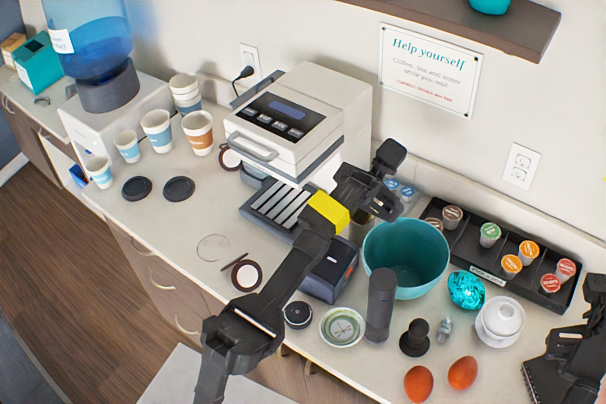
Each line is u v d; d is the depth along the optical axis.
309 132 0.958
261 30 1.243
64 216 2.463
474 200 1.140
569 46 0.763
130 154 1.351
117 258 2.254
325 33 1.120
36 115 1.859
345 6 1.031
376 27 1.019
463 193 1.148
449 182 1.155
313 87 1.066
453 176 1.141
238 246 1.154
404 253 1.081
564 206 1.000
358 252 1.059
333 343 0.947
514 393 0.854
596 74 0.758
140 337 1.953
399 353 0.944
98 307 2.059
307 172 0.993
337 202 0.789
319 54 1.177
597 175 0.891
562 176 0.956
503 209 1.097
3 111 2.450
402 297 0.955
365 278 1.075
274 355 1.225
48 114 1.852
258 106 1.026
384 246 1.069
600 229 0.965
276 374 1.356
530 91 0.884
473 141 1.059
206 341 0.660
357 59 1.114
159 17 1.481
